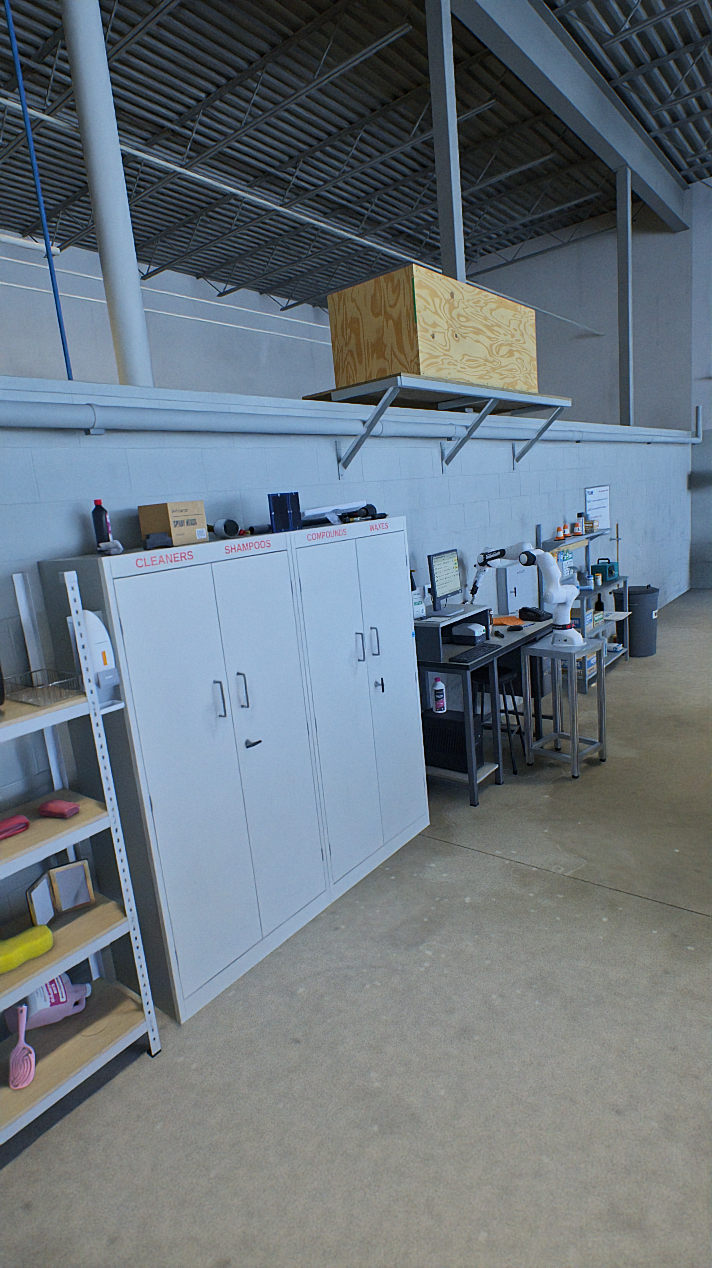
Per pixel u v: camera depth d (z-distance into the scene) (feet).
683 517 33.701
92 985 8.502
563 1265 5.431
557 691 15.548
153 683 7.853
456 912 10.135
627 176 25.084
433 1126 6.739
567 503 21.556
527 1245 5.600
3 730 6.411
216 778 8.680
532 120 24.817
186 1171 6.531
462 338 13.274
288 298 42.998
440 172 15.664
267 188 28.339
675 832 11.755
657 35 20.917
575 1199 5.920
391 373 12.571
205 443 10.135
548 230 36.230
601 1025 7.773
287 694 9.640
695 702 18.181
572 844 11.704
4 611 7.946
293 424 10.628
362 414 13.069
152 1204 6.248
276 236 33.116
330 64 20.775
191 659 8.268
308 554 9.837
